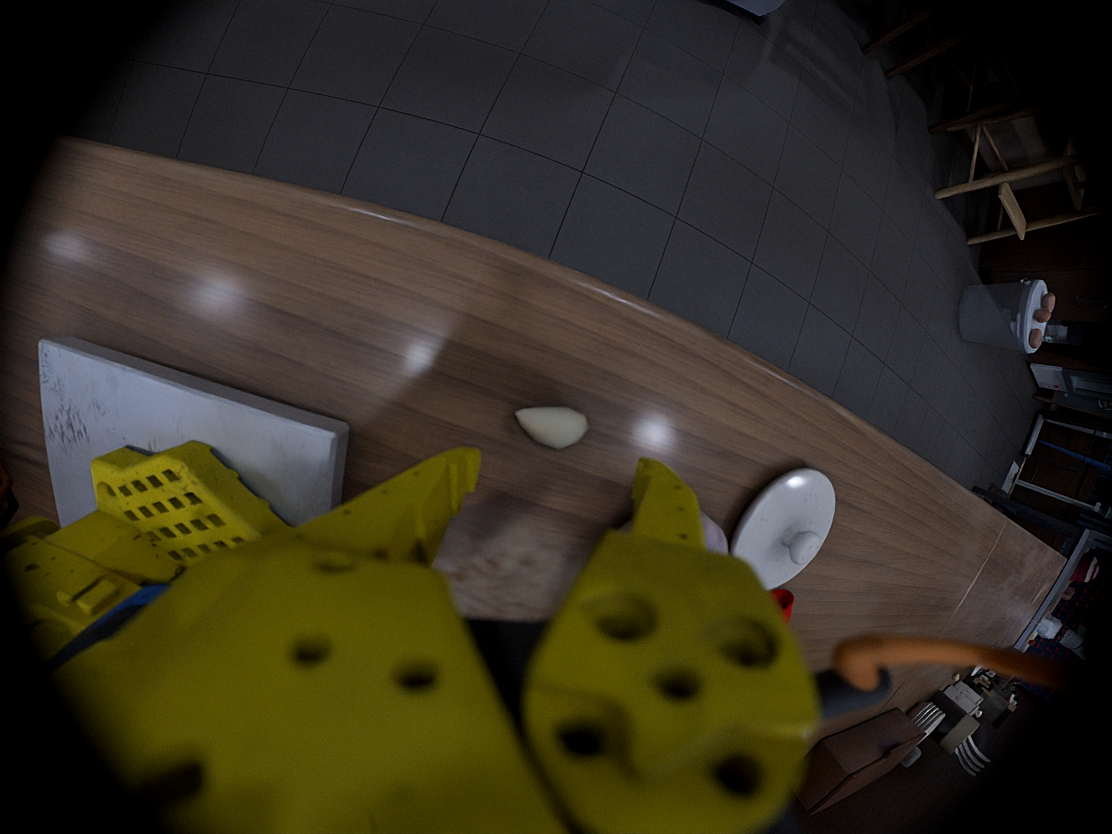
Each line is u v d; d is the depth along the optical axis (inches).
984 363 59.18
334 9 23.78
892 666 12.06
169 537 3.36
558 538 5.86
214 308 3.92
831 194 40.46
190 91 22.54
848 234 42.54
